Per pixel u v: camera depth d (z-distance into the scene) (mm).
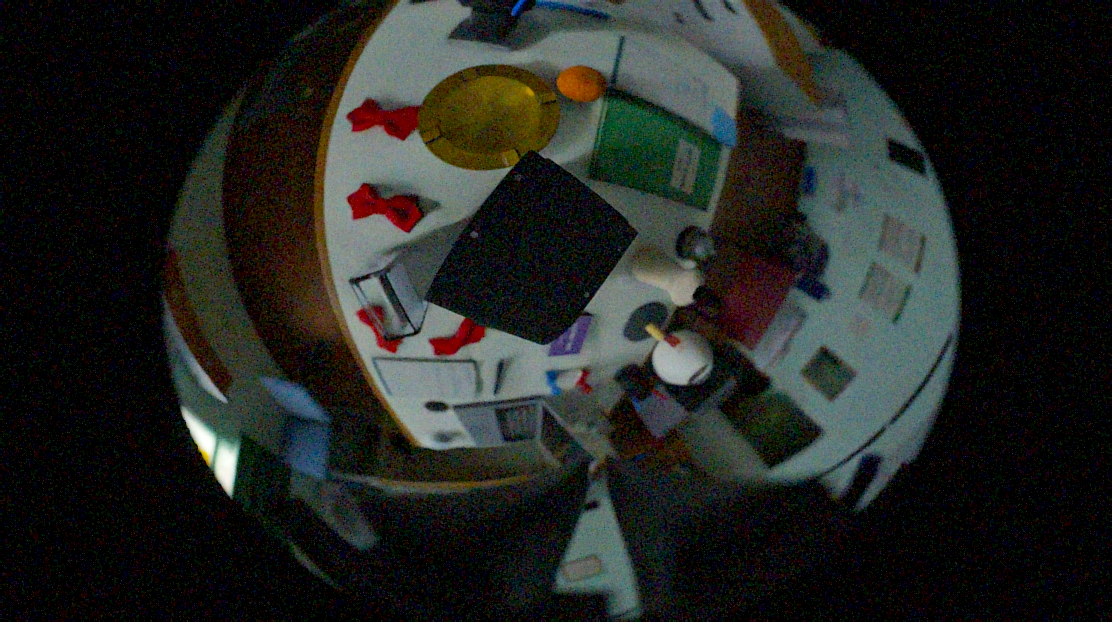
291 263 639
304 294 752
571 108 222
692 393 952
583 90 178
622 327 489
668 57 174
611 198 318
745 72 262
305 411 630
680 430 2159
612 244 224
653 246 376
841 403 870
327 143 133
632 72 194
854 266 938
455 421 518
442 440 510
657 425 1708
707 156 298
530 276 203
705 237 367
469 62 141
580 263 218
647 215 353
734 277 761
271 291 620
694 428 2179
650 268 350
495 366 438
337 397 1178
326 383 1003
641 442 1824
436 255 286
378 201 207
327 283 238
